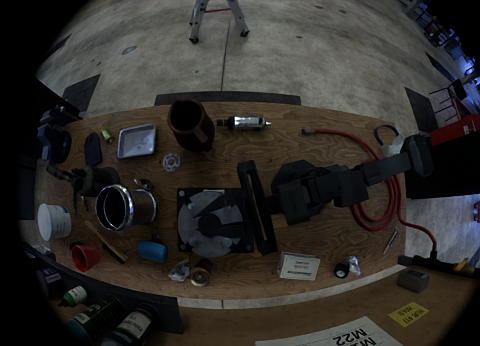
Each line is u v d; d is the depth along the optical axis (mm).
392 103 1837
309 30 1847
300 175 522
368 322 280
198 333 294
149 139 558
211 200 456
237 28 1703
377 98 1799
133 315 220
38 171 1100
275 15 1828
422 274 340
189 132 411
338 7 2131
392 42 2197
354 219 612
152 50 1531
